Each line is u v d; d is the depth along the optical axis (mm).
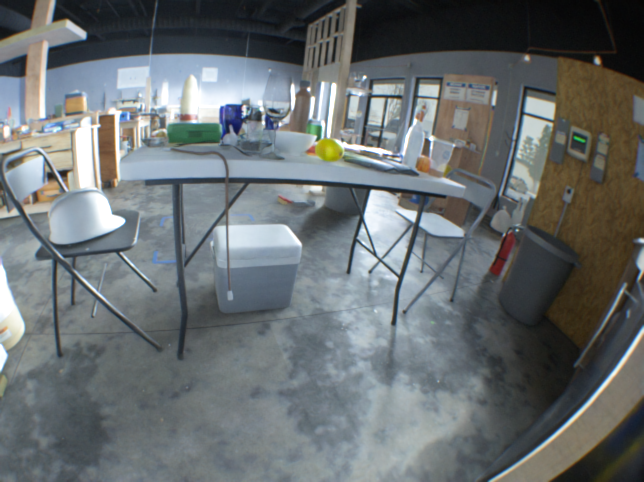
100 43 6538
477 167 2430
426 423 775
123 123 3316
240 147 861
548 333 1197
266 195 2983
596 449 153
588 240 988
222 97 9180
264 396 875
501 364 1005
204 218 2225
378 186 838
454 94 2474
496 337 1187
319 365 1020
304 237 2079
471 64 3561
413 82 5322
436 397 875
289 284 1251
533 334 1197
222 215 994
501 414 752
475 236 2751
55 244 740
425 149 3025
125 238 824
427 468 617
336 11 4581
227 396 858
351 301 1415
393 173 743
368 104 7399
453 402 845
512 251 2526
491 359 1041
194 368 944
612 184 717
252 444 710
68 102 2157
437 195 933
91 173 2357
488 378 936
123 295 1250
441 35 3962
